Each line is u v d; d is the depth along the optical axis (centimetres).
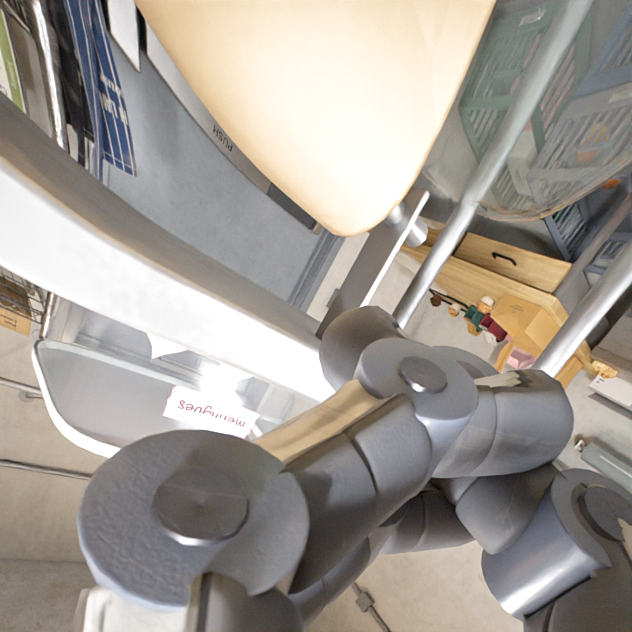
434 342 273.6
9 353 183.5
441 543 8.0
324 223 24.5
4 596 225.4
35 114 156.3
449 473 6.0
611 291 37.6
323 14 17.5
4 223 15.3
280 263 224.8
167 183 182.0
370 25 18.1
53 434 213.1
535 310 156.3
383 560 283.5
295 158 20.1
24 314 140.6
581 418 206.6
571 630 5.6
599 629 5.4
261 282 226.5
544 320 159.0
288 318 30.7
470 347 254.7
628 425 191.9
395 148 20.5
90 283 17.0
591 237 203.9
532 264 159.1
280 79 18.0
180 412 28.9
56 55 118.8
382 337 7.8
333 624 309.6
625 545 5.8
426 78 19.7
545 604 6.7
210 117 173.9
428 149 21.2
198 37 17.6
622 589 5.5
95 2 121.7
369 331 7.9
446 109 20.7
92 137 149.1
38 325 181.9
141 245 19.7
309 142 19.5
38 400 199.8
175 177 182.2
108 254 16.7
